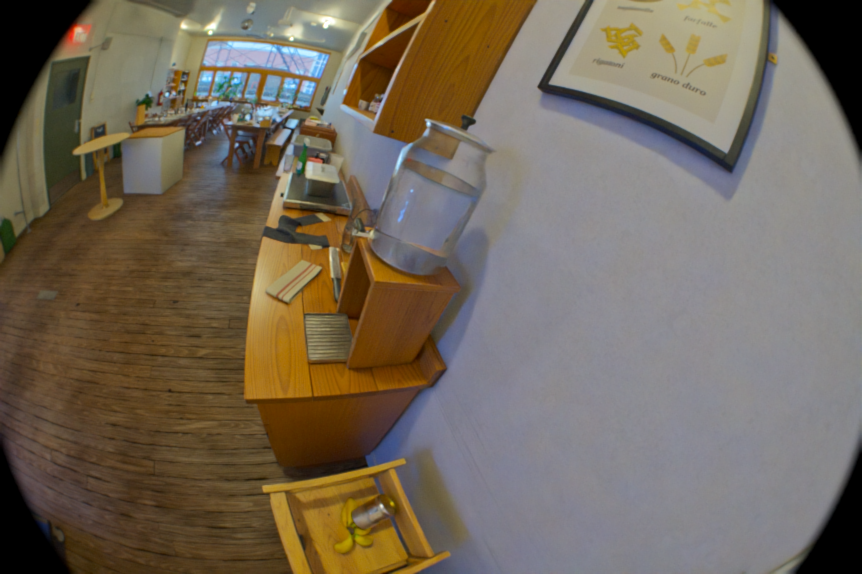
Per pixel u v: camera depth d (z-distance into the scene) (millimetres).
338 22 3136
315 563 437
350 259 625
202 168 2754
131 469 473
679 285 244
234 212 2316
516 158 494
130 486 410
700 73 131
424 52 436
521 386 476
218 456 849
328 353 637
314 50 5786
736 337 167
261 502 804
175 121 2282
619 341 321
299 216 1078
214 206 2232
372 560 510
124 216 1384
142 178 1628
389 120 546
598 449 323
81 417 369
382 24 908
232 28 3016
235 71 5000
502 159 528
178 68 3301
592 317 363
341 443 897
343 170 2027
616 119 294
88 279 804
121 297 985
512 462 470
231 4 1562
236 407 1089
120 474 404
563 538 325
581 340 378
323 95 6987
